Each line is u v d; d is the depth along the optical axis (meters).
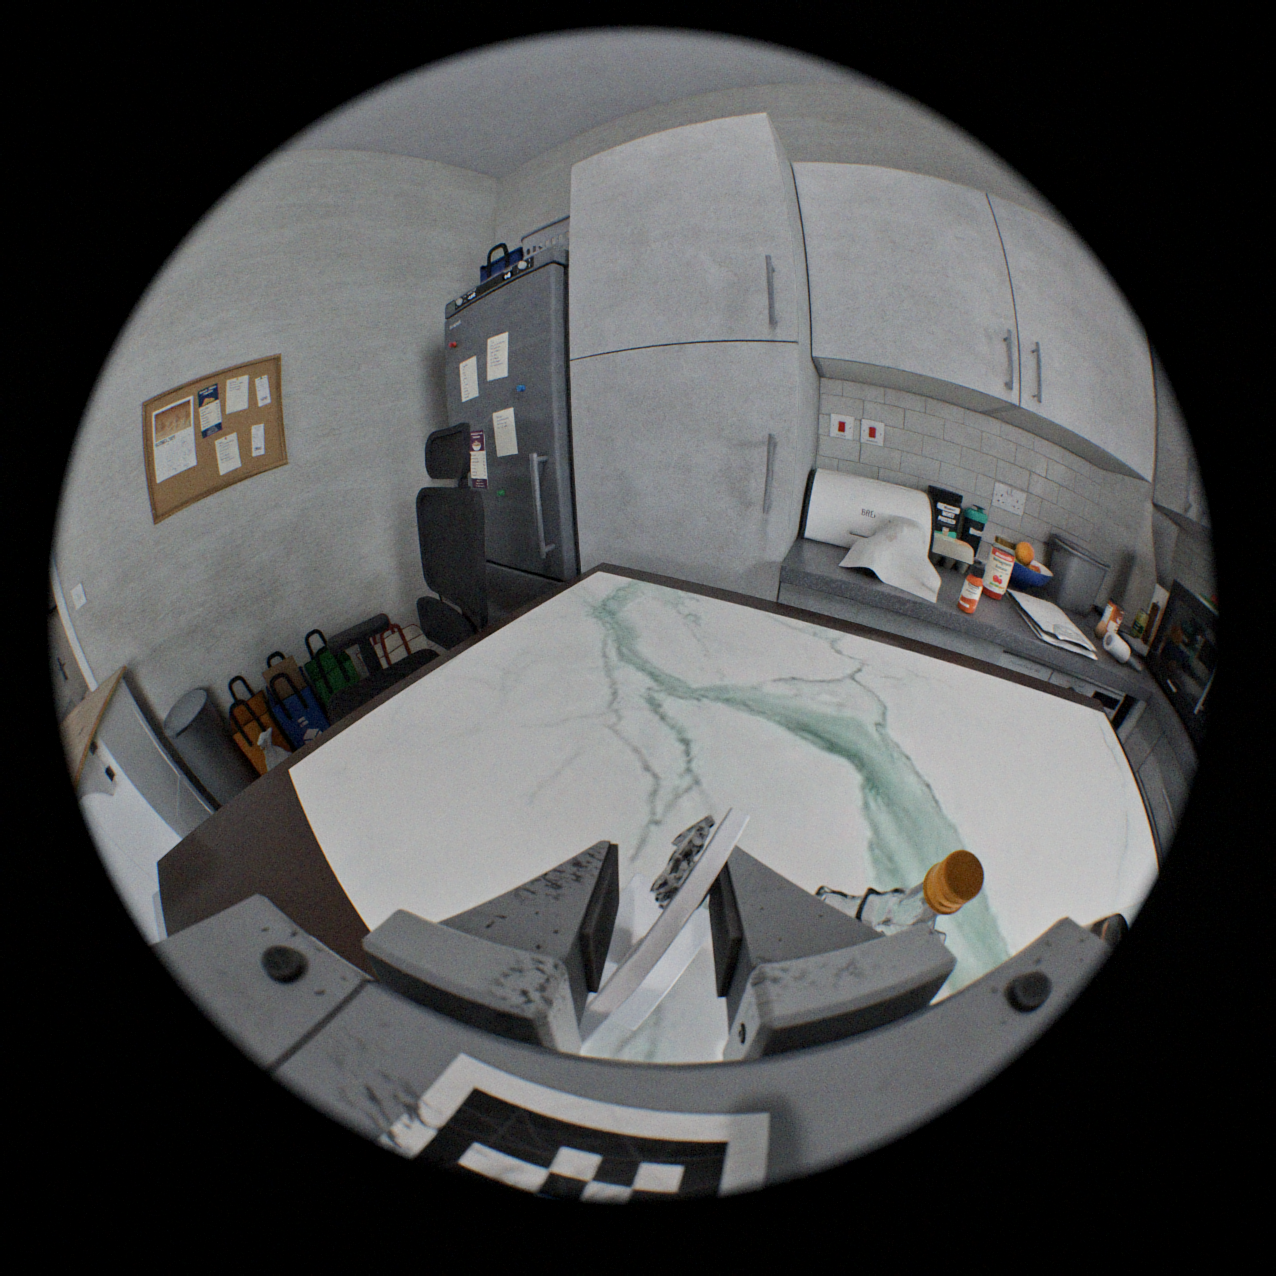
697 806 0.319
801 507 0.896
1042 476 0.577
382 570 1.507
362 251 0.704
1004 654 0.537
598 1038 0.126
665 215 0.483
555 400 0.858
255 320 0.489
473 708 0.441
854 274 0.507
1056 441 0.465
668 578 0.803
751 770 0.353
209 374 0.423
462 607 0.965
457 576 0.965
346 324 0.875
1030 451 0.577
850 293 0.545
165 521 0.466
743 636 0.588
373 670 1.048
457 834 0.280
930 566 0.650
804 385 0.650
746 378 0.625
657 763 0.370
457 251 1.094
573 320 0.748
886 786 0.304
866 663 0.504
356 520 1.315
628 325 0.690
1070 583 0.507
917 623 0.630
